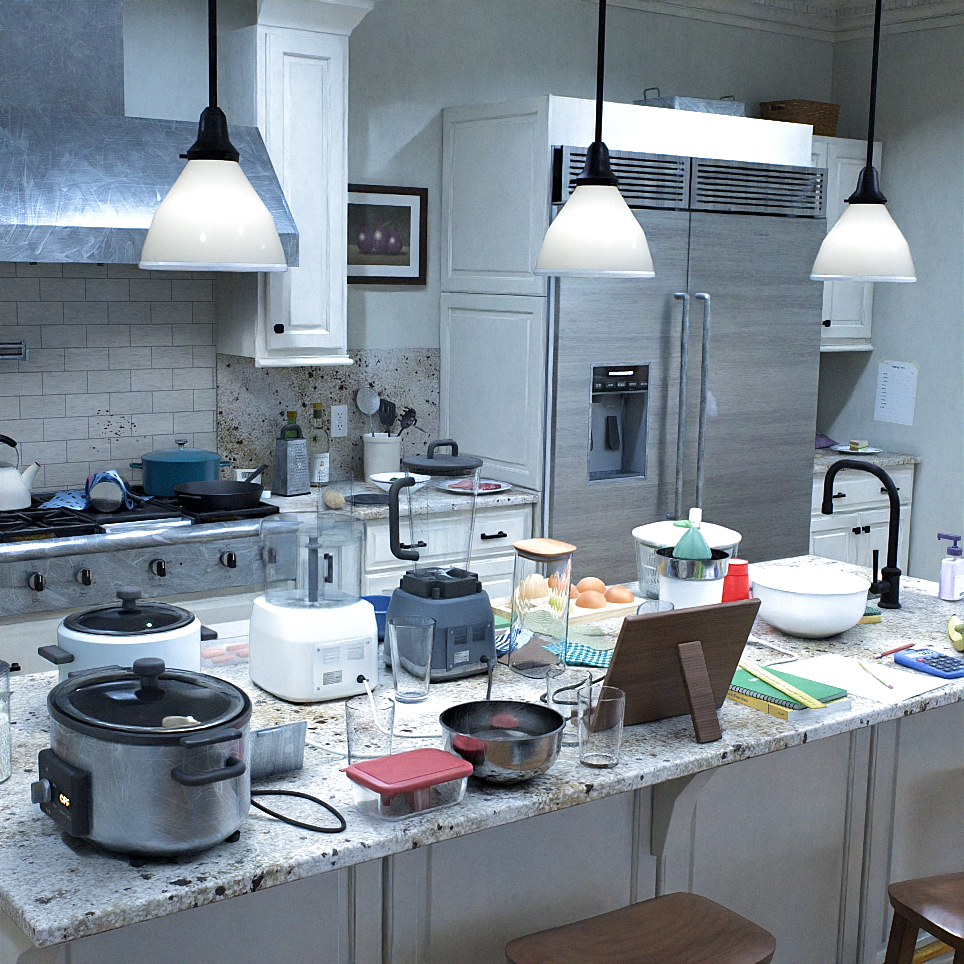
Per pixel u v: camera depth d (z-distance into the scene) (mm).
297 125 4628
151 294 4755
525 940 2281
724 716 2563
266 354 4693
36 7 4116
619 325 5091
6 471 4302
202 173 2217
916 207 6279
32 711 2511
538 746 2156
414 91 5272
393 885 2356
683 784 2621
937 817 3265
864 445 6388
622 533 5234
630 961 2236
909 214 6311
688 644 2446
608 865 2650
